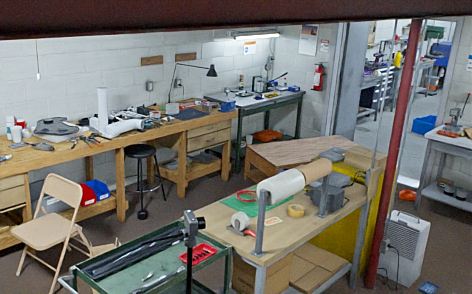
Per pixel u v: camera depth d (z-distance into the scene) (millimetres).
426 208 5310
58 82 4469
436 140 4914
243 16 1832
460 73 5250
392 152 3428
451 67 5288
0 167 3506
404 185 5899
